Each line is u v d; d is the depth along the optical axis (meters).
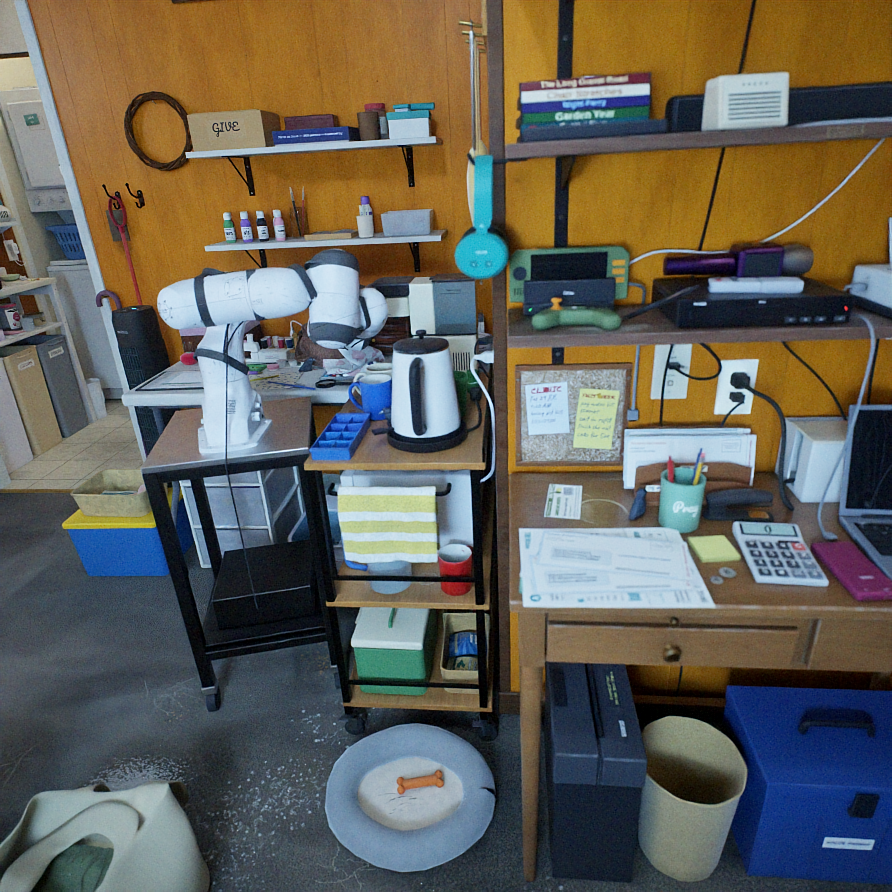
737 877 1.245
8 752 1.618
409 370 1.199
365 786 1.435
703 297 0.960
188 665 1.876
